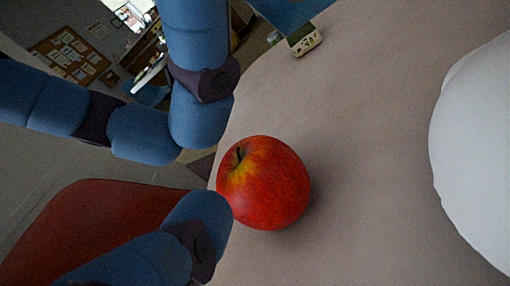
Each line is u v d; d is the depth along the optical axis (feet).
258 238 0.620
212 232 0.225
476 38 0.568
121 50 16.560
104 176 2.291
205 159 6.852
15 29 12.239
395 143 0.536
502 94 0.197
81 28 14.883
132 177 2.492
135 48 15.010
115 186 1.991
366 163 0.553
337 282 0.437
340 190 0.553
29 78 0.220
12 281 1.391
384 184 0.494
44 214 1.683
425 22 0.719
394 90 0.633
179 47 0.200
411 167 0.480
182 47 0.199
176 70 0.237
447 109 0.249
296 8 4.779
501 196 0.190
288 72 1.107
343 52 0.911
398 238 0.418
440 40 0.637
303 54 1.123
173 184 2.832
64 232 1.674
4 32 11.849
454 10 0.672
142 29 14.731
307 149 0.709
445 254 0.364
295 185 0.497
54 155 2.042
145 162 0.287
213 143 0.283
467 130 0.219
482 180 0.203
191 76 0.223
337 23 1.097
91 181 1.917
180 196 2.261
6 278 1.389
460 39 0.596
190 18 0.179
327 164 0.626
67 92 0.238
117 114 0.263
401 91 0.616
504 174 0.187
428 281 0.358
